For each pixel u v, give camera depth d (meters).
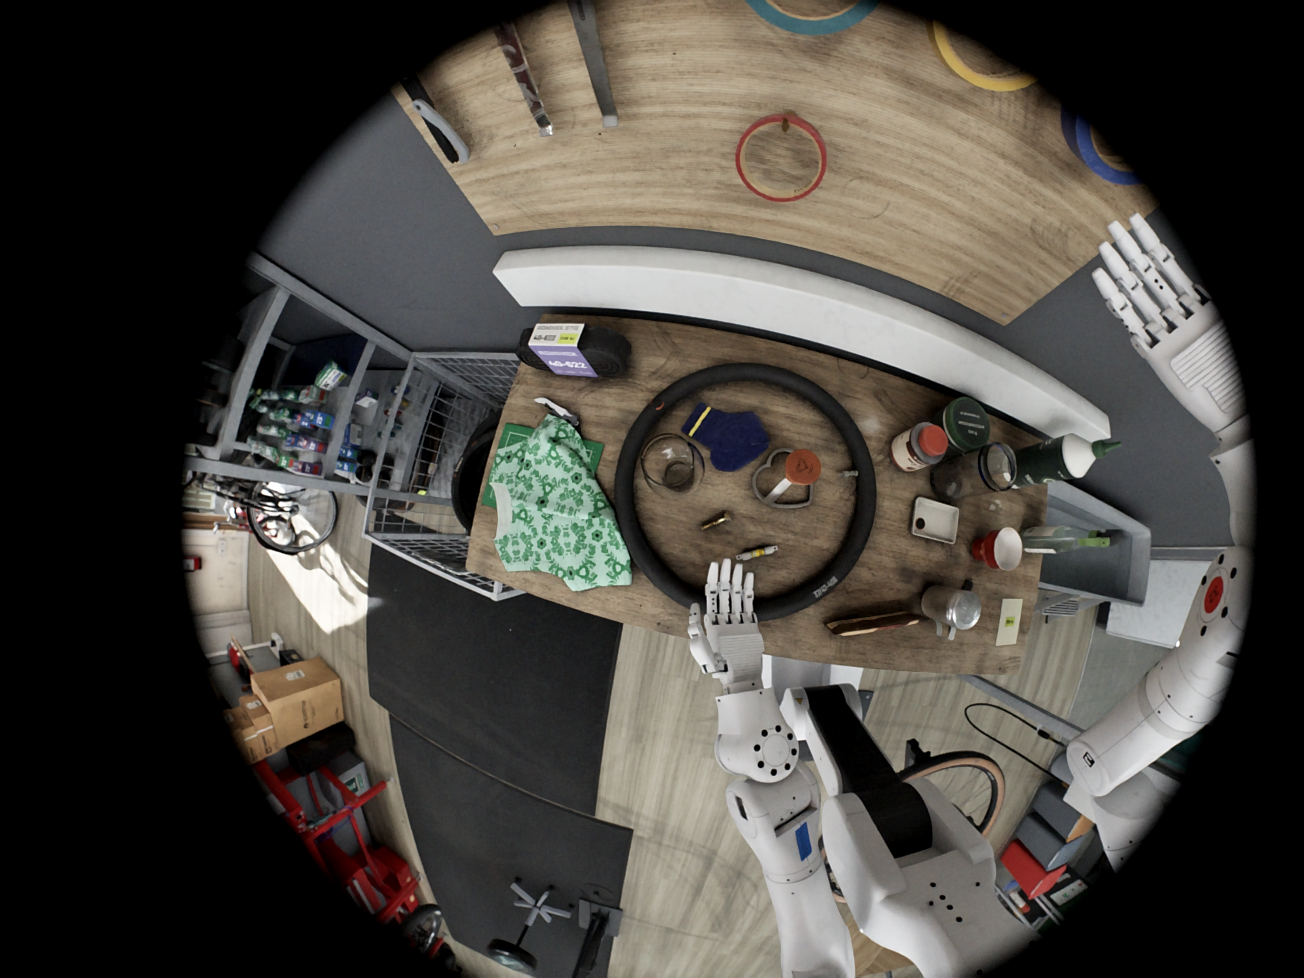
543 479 0.529
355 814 1.099
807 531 0.534
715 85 0.141
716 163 0.231
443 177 0.218
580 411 0.551
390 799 1.239
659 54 0.110
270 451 0.557
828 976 0.136
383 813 1.215
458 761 1.301
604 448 0.545
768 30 0.084
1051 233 0.165
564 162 0.228
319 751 0.922
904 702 1.359
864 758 0.498
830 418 0.533
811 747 0.639
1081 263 0.171
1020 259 0.217
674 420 0.549
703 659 0.345
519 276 0.406
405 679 1.341
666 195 0.282
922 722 1.347
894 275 0.344
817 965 0.149
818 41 0.086
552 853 1.249
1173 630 0.757
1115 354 0.253
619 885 1.230
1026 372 0.375
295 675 1.014
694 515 0.535
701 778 1.328
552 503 0.518
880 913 0.183
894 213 0.240
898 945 0.145
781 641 0.518
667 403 0.523
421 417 0.976
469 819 1.255
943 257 0.271
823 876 0.228
